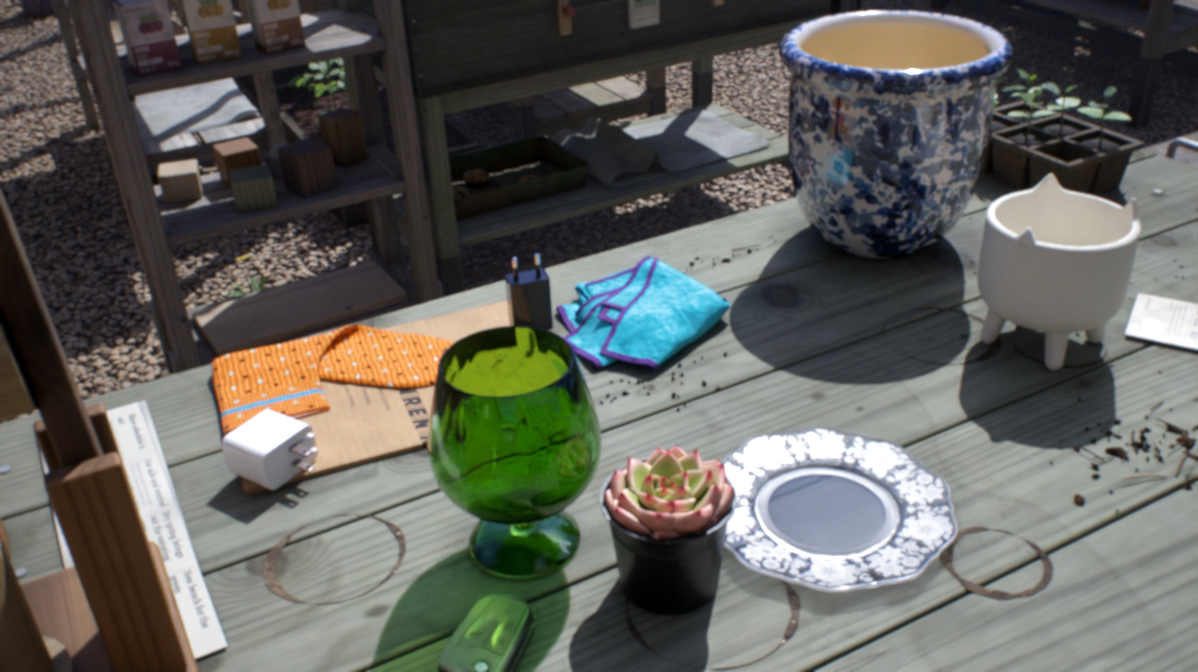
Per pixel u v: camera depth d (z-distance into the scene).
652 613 0.664
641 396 0.862
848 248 1.031
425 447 0.817
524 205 2.556
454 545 0.724
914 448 0.791
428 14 2.111
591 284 0.983
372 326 0.974
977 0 4.437
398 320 0.981
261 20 1.954
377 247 2.803
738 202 3.042
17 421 0.870
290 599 0.687
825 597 0.670
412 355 0.914
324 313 2.287
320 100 3.512
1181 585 0.665
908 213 0.978
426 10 2.105
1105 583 0.670
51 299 2.688
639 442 0.811
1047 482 0.753
